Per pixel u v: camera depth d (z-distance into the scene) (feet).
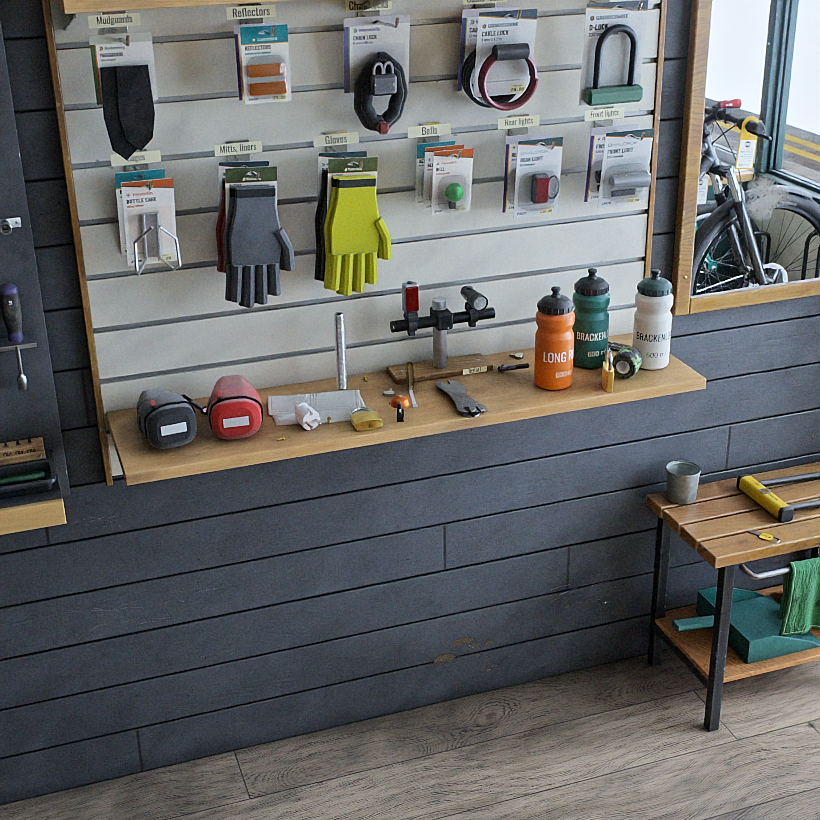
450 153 7.392
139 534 8.236
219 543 8.457
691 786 8.749
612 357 8.404
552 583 9.529
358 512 8.721
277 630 8.881
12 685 8.363
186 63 7.115
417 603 9.189
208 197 7.455
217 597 8.618
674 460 9.453
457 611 9.337
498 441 8.872
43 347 7.478
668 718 9.418
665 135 8.359
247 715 9.086
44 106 7.015
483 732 9.311
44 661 8.371
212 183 7.430
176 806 8.663
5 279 7.251
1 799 8.683
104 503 8.071
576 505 9.319
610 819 8.473
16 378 7.498
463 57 7.574
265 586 8.710
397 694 9.461
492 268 8.255
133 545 8.253
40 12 6.820
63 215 7.280
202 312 7.721
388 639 9.233
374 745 9.202
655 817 8.483
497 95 7.712
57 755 8.692
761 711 9.472
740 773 8.859
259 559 8.616
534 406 7.718
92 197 7.234
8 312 7.195
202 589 8.555
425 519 8.926
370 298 8.053
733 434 9.542
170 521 8.275
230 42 7.149
